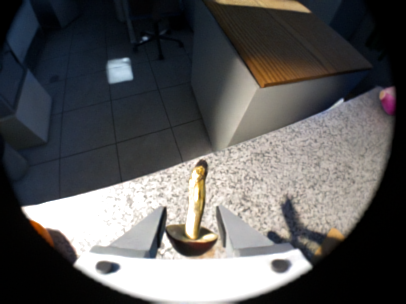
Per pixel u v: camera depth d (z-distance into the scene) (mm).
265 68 595
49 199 954
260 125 822
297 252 54
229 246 85
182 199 238
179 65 1748
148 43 1942
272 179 261
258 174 265
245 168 269
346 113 347
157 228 97
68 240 193
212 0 912
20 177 980
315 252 197
